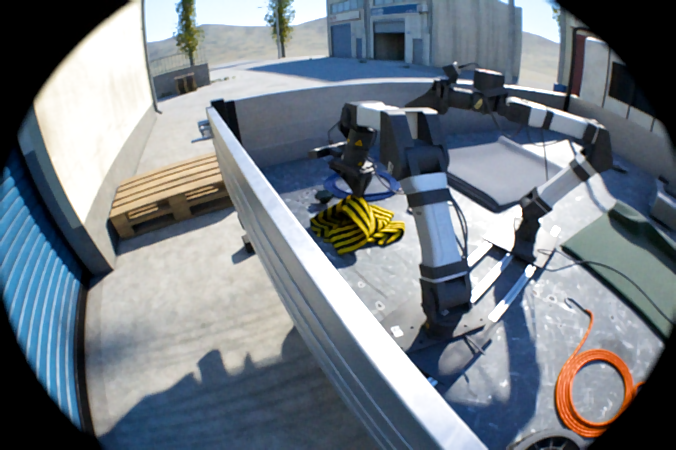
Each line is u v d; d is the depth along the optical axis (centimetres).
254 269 183.4
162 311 154.2
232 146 54.2
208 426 99.9
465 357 50.8
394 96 126.2
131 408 99.6
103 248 173.4
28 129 89.0
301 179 114.1
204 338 141.1
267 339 142.5
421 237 50.2
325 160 127.9
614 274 65.2
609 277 64.6
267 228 39.3
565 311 59.3
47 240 125.2
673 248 63.5
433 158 46.4
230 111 100.5
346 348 24.6
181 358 129.6
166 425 96.2
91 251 162.4
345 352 25.7
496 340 55.8
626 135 147.7
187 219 230.6
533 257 71.1
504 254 77.4
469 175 109.8
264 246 51.8
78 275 156.4
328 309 24.5
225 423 102.4
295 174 117.8
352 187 78.7
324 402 114.3
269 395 116.6
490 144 139.8
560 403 39.5
